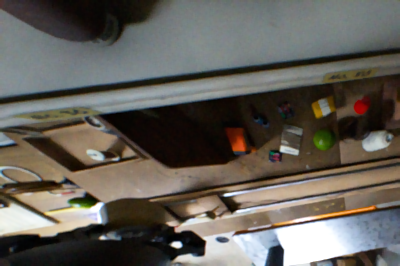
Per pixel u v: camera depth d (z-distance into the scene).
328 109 0.390
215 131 0.398
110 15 0.102
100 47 0.113
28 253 0.076
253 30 0.119
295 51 0.130
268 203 0.547
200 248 0.162
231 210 0.541
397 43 0.137
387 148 0.506
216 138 0.408
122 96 0.124
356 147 0.486
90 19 0.092
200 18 0.112
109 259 0.082
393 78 0.387
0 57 0.109
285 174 0.506
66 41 0.109
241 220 0.600
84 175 0.414
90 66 0.118
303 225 0.668
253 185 0.493
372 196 0.631
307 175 0.501
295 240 0.724
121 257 0.087
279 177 0.510
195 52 0.122
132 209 0.191
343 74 0.144
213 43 0.120
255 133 0.416
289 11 0.116
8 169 0.554
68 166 0.381
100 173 0.417
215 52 0.123
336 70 0.136
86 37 0.098
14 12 0.082
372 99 0.409
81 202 0.619
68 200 0.604
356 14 0.123
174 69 0.126
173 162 0.240
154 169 0.432
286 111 0.394
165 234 0.164
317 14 0.119
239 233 0.661
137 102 0.136
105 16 0.095
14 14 0.084
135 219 0.178
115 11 0.104
